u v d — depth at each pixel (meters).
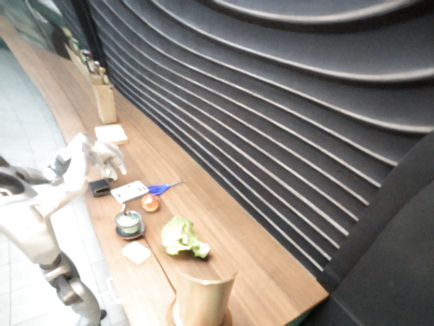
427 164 0.538
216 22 0.996
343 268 0.817
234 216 1.035
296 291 0.797
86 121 1.592
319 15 0.679
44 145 3.136
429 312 0.561
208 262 0.836
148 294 0.719
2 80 4.203
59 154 0.815
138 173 1.175
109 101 1.503
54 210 0.670
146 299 0.707
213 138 1.297
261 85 0.885
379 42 0.596
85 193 1.018
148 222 0.939
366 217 0.685
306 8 0.705
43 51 2.424
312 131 0.778
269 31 0.800
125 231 0.846
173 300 0.706
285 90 0.794
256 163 1.062
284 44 0.763
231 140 1.172
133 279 0.749
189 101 1.374
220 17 0.973
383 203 0.627
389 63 0.584
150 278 0.759
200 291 0.463
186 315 0.561
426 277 0.538
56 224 2.129
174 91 1.486
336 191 0.784
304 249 0.992
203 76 1.175
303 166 0.864
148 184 1.119
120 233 0.862
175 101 1.523
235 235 0.951
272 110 0.889
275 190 1.027
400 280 0.584
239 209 1.074
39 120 3.630
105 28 2.221
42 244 0.767
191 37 1.163
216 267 0.824
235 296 0.753
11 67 4.684
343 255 0.801
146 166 1.230
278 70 0.801
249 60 0.894
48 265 0.894
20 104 3.832
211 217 1.010
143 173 1.185
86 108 1.772
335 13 0.653
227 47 0.967
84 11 2.445
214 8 0.987
